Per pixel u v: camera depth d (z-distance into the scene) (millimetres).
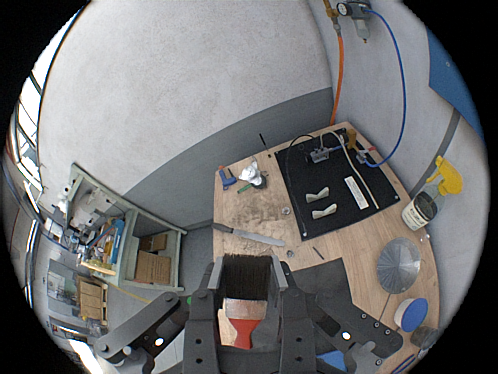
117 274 747
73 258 2547
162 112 579
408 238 223
